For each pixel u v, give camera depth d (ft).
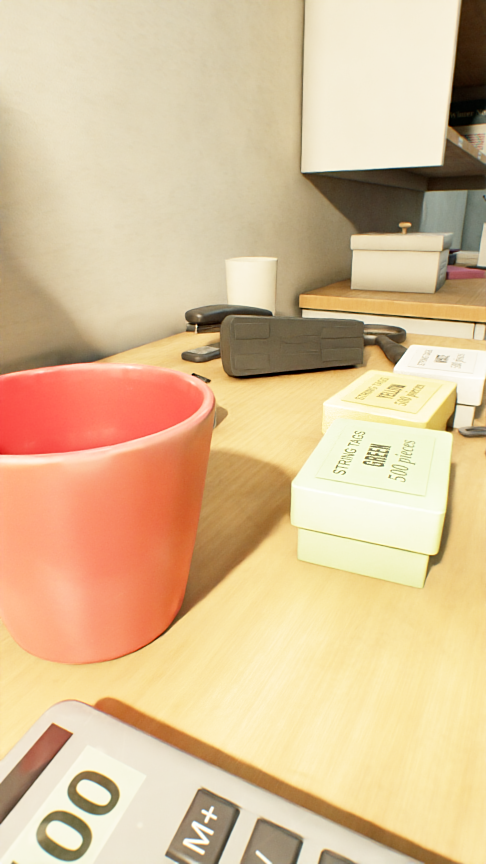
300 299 3.594
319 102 3.145
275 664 0.638
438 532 0.707
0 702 0.592
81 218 1.886
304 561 0.829
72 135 1.782
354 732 0.550
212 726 0.560
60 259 1.839
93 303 2.016
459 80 5.497
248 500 1.011
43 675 0.627
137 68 1.981
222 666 0.637
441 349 1.511
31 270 1.743
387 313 3.321
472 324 3.136
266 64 2.771
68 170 1.796
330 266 4.117
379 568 0.775
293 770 0.512
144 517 0.550
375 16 2.840
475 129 5.810
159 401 0.764
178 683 0.614
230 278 2.392
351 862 0.395
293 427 1.352
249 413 1.453
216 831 0.406
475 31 3.994
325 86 3.096
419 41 2.777
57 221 1.797
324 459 0.852
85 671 0.632
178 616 0.720
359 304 3.394
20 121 1.604
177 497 0.578
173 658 0.650
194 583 0.785
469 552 0.840
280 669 0.631
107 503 0.515
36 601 0.570
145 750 0.475
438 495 0.735
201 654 0.655
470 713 0.566
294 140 3.208
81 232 1.898
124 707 0.584
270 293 2.407
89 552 0.538
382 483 0.769
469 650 0.650
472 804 0.477
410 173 5.555
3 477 0.481
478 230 9.570
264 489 1.050
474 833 0.453
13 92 1.565
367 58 2.932
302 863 0.394
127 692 0.603
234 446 1.248
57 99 1.703
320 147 3.234
